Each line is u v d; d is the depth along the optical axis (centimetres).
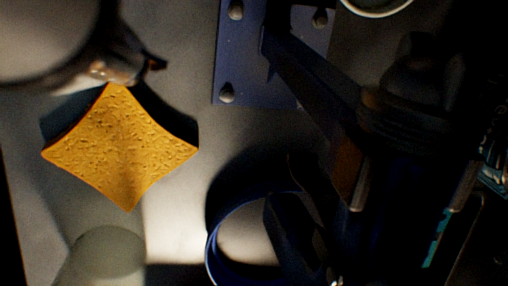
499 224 45.3
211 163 39.6
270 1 32.3
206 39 33.5
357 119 13.9
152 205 40.9
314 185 21.8
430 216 13.1
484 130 11.5
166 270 45.7
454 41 37.5
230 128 38.1
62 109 34.4
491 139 29.7
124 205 38.4
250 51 34.1
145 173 37.0
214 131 38.0
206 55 34.2
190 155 36.9
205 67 34.7
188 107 36.3
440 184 12.5
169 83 34.9
